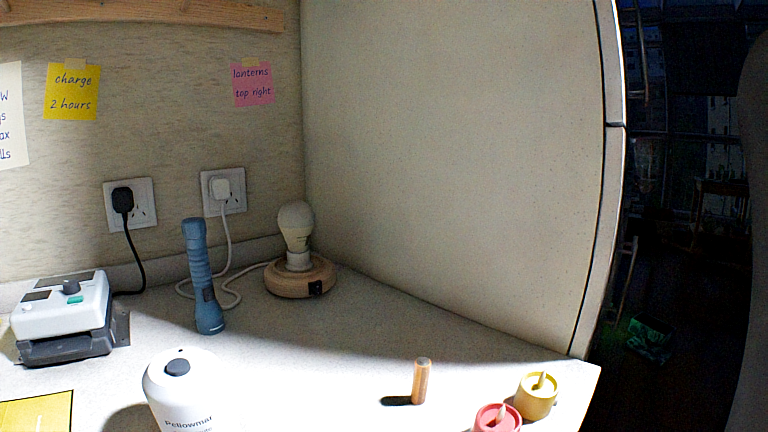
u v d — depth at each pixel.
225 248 0.547
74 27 0.351
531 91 0.278
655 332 1.040
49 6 0.306
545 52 0.257
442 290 0.400
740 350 0.659
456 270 0.380
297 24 0.600
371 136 0.481
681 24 2.017
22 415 0.153
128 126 0.433
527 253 0.300
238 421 0.196
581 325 0.250
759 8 1.096
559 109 0.257
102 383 0.232
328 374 0.284
